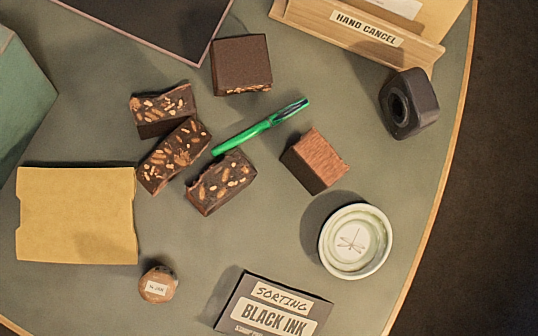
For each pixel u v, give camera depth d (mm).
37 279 454
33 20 639
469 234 1082
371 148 524
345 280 438
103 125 558
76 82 589
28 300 439
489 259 1019
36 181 459
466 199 1147
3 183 512
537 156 1176
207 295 443
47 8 648
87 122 560
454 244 1074
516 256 999
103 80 589
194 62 596
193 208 501
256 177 517
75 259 416
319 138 468
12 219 494
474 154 1224
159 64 599
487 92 1333
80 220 435
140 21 630
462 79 561
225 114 560
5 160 497
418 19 536
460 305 954
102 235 427
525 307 879
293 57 596
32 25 635
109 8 642
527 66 1366
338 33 576
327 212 487
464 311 939
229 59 557
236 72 549
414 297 1004
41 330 419
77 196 450
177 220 494
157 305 438
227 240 478
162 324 425
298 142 468
